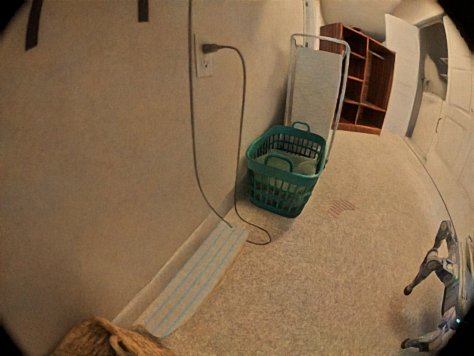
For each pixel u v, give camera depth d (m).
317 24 1.970
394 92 1.492
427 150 1.157
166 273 0.472
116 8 0.125
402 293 0.324
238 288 0.492
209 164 0.536
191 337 0.351
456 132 0.435
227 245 0.526
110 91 0.202
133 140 0.279
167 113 0.328
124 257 0.323
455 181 0.473
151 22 0.194
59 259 0.171
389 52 0.968
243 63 0.312
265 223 0.710
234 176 0.736
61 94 0.131
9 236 0.076
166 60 0.268
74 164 0.187
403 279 0.371
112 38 0.156
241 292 0.480
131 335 0.233
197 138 0.444
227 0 0.302
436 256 0.202
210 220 0.641
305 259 0.560
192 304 0.370
